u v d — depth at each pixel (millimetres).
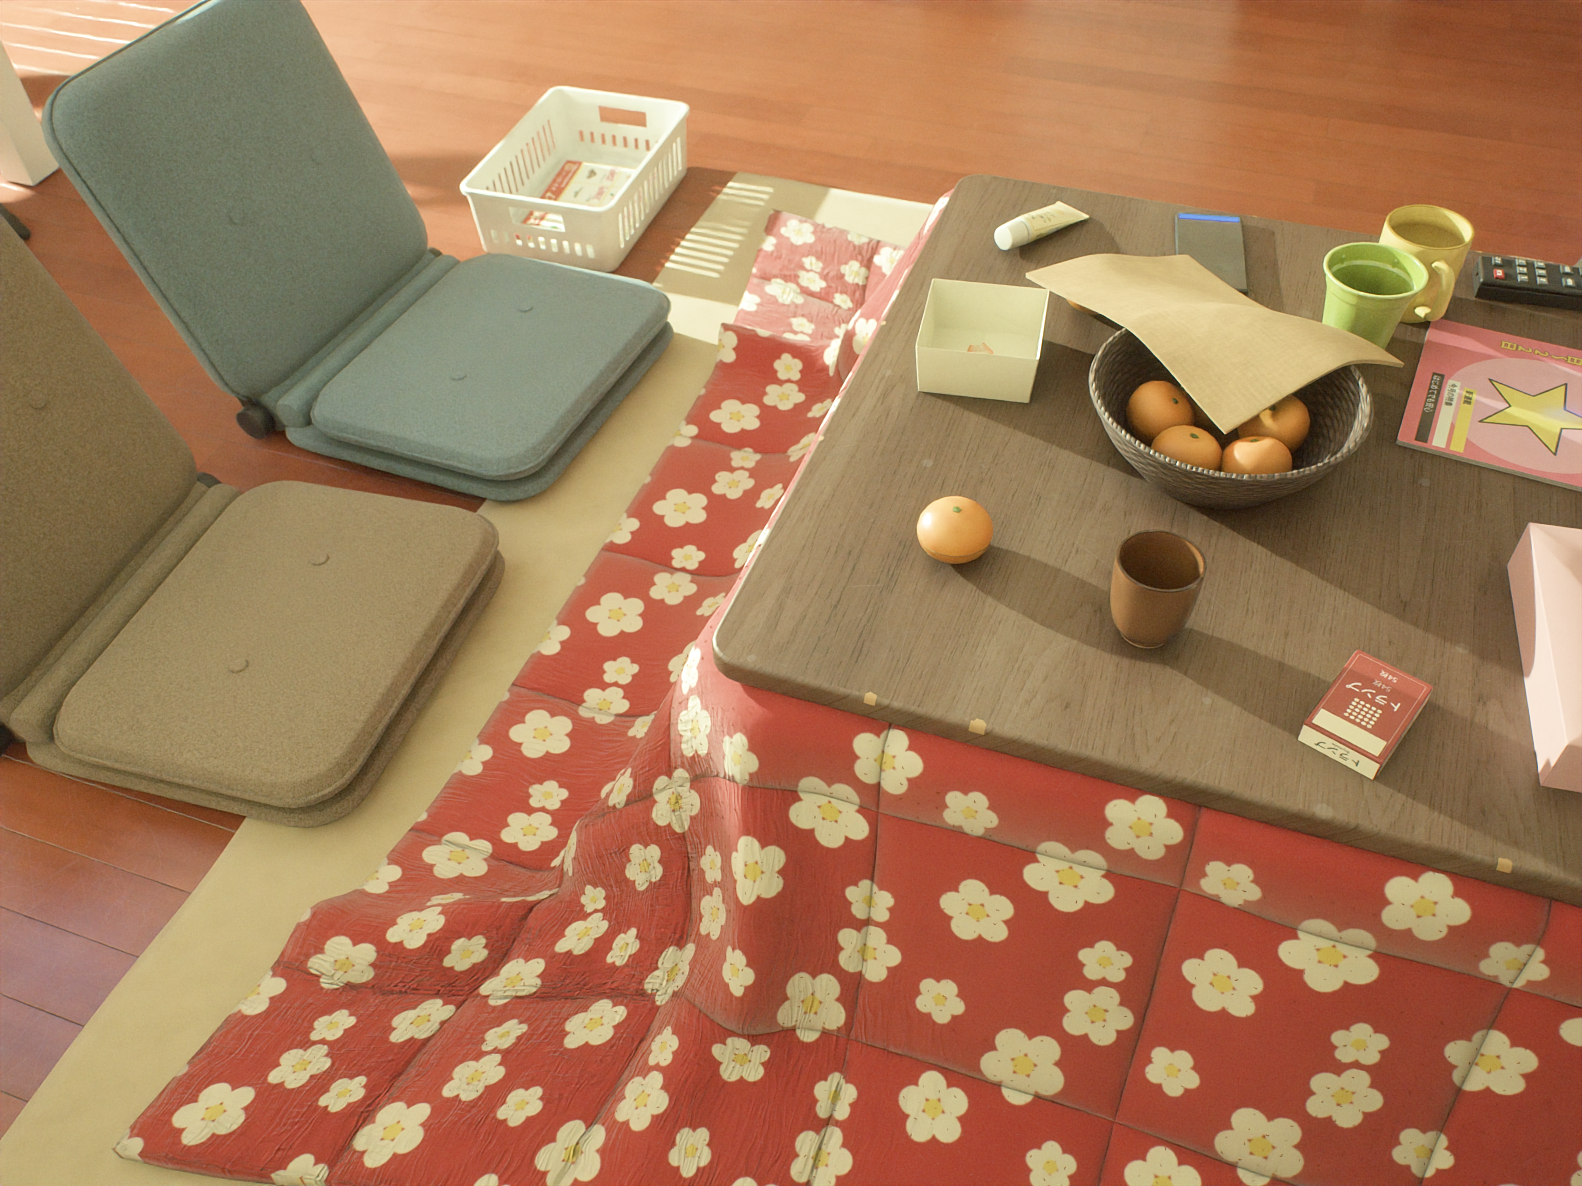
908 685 1055
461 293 1966
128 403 1632
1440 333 1341
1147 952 1077
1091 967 1098
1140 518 1178
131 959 1341
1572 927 932
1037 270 1350
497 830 1404
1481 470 1209
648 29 2766
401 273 2032
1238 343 1206
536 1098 1208
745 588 1132
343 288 1937
